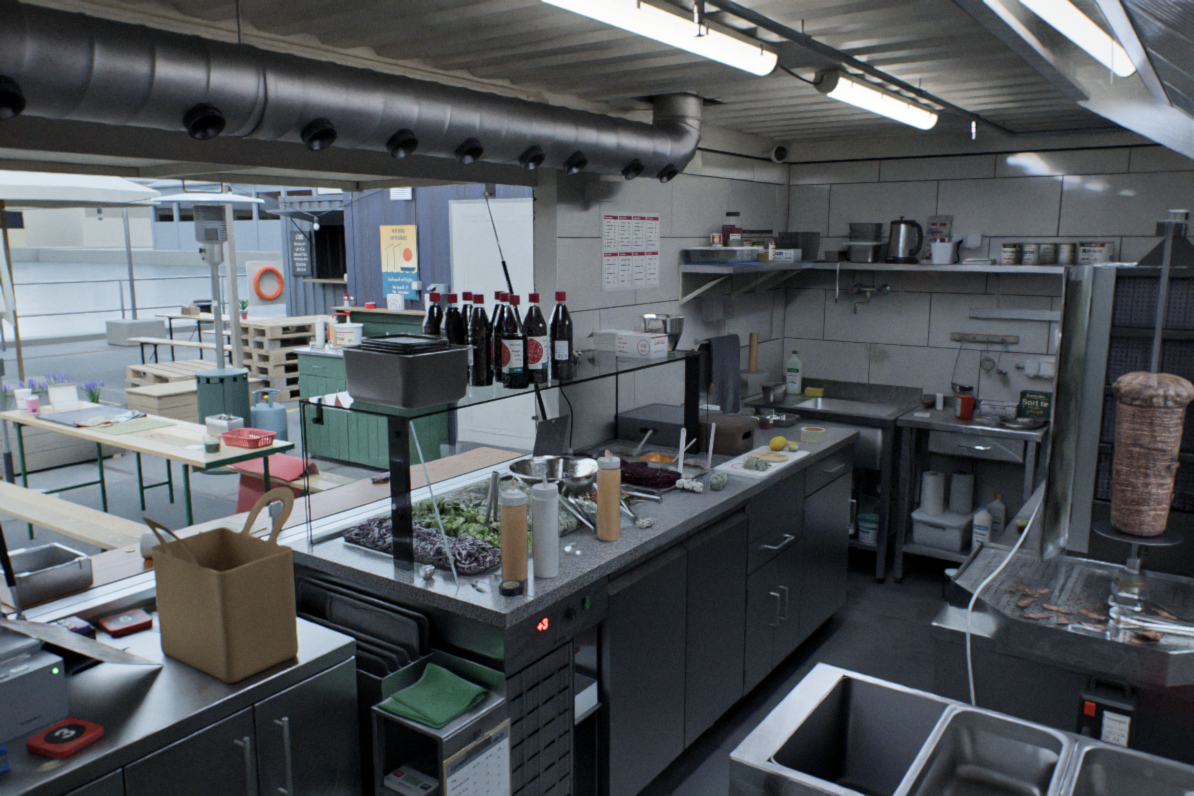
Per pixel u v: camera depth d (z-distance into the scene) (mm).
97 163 3094
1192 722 2011
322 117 2162
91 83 1720
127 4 2124
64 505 4652
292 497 2083
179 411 7882
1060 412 2419
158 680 1916
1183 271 2319
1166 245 2096
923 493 4816
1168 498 2155
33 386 7284
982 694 2266
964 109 3695
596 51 2767
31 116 2057
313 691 2028
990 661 2243
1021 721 1355
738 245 4274
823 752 1452
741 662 3348
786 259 4843
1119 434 2178
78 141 2145
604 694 2611
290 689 1975
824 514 3924
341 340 7342
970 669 2253
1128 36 1857
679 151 3517
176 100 1867
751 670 3433
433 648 2323
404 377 2357
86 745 1672
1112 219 4431
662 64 2893
